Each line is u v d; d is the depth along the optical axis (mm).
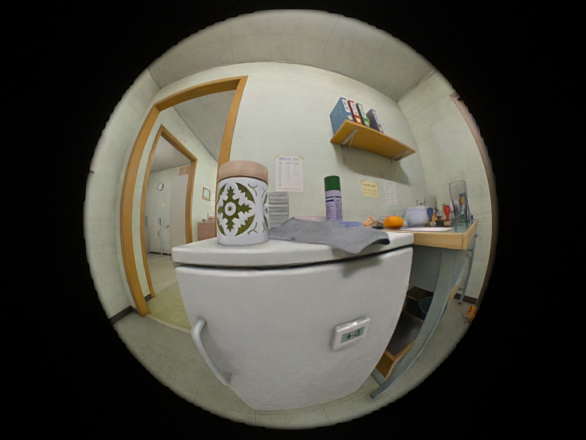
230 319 143
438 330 272
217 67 598
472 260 300
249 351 143
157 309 615
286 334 155
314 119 706
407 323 379
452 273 117
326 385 160
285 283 159
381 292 185
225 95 1054
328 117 725
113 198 382
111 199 357
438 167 718
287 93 688
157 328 411
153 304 647
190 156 1658
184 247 145
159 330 405
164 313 617
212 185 2682
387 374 195
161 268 1561
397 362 262
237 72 631
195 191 1959
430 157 790
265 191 224
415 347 129
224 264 149
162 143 1495
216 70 597
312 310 163
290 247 168
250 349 144
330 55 583
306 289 163
